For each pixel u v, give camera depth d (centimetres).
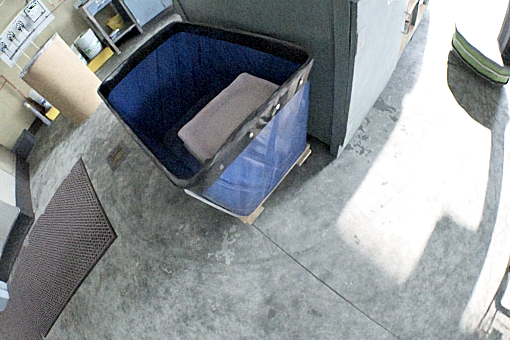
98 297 109.5
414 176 92.8
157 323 95.2
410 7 87.4
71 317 107.0
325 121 93.3
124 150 154.9
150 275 108.1
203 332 88.8
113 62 241.4
